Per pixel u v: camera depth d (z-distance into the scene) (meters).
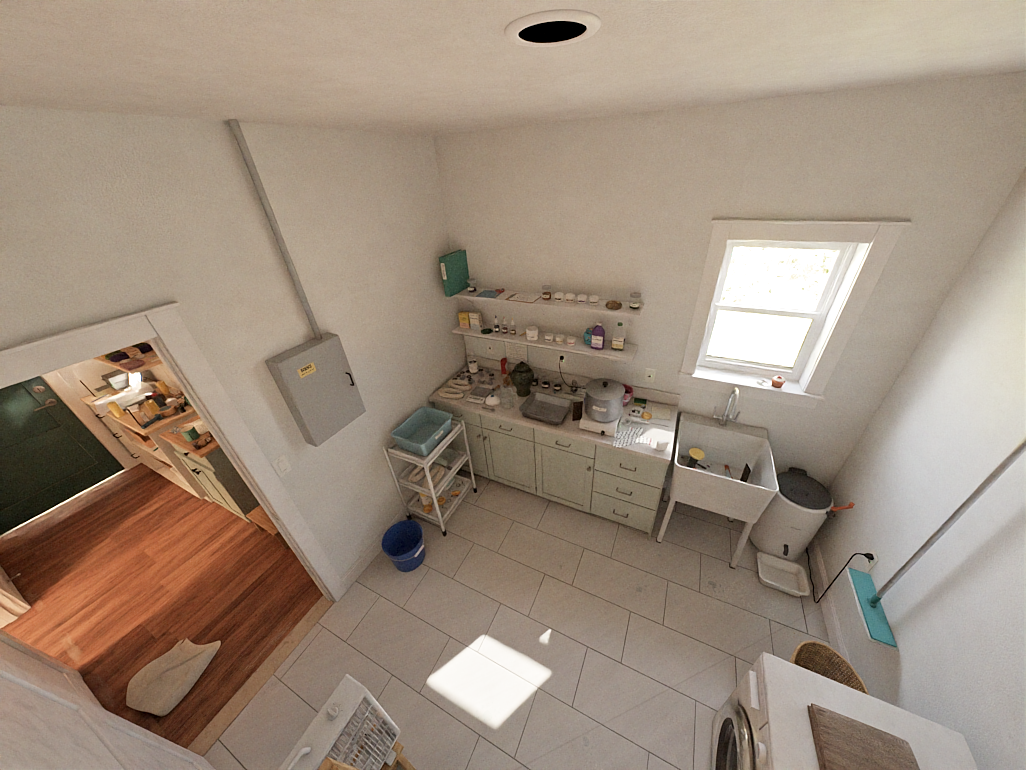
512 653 2.063
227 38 0.613
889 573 1.690
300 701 1.918
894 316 1.807
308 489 2.018
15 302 1.008
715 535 2.642
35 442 3.027
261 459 1.724
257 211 1.526
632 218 2.112
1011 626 1.112
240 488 2.723
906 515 1.658
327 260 1.865
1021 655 1.067
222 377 1.523
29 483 3.047
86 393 3.248
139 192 1.194
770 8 0.623
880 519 1.833
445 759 1.699
